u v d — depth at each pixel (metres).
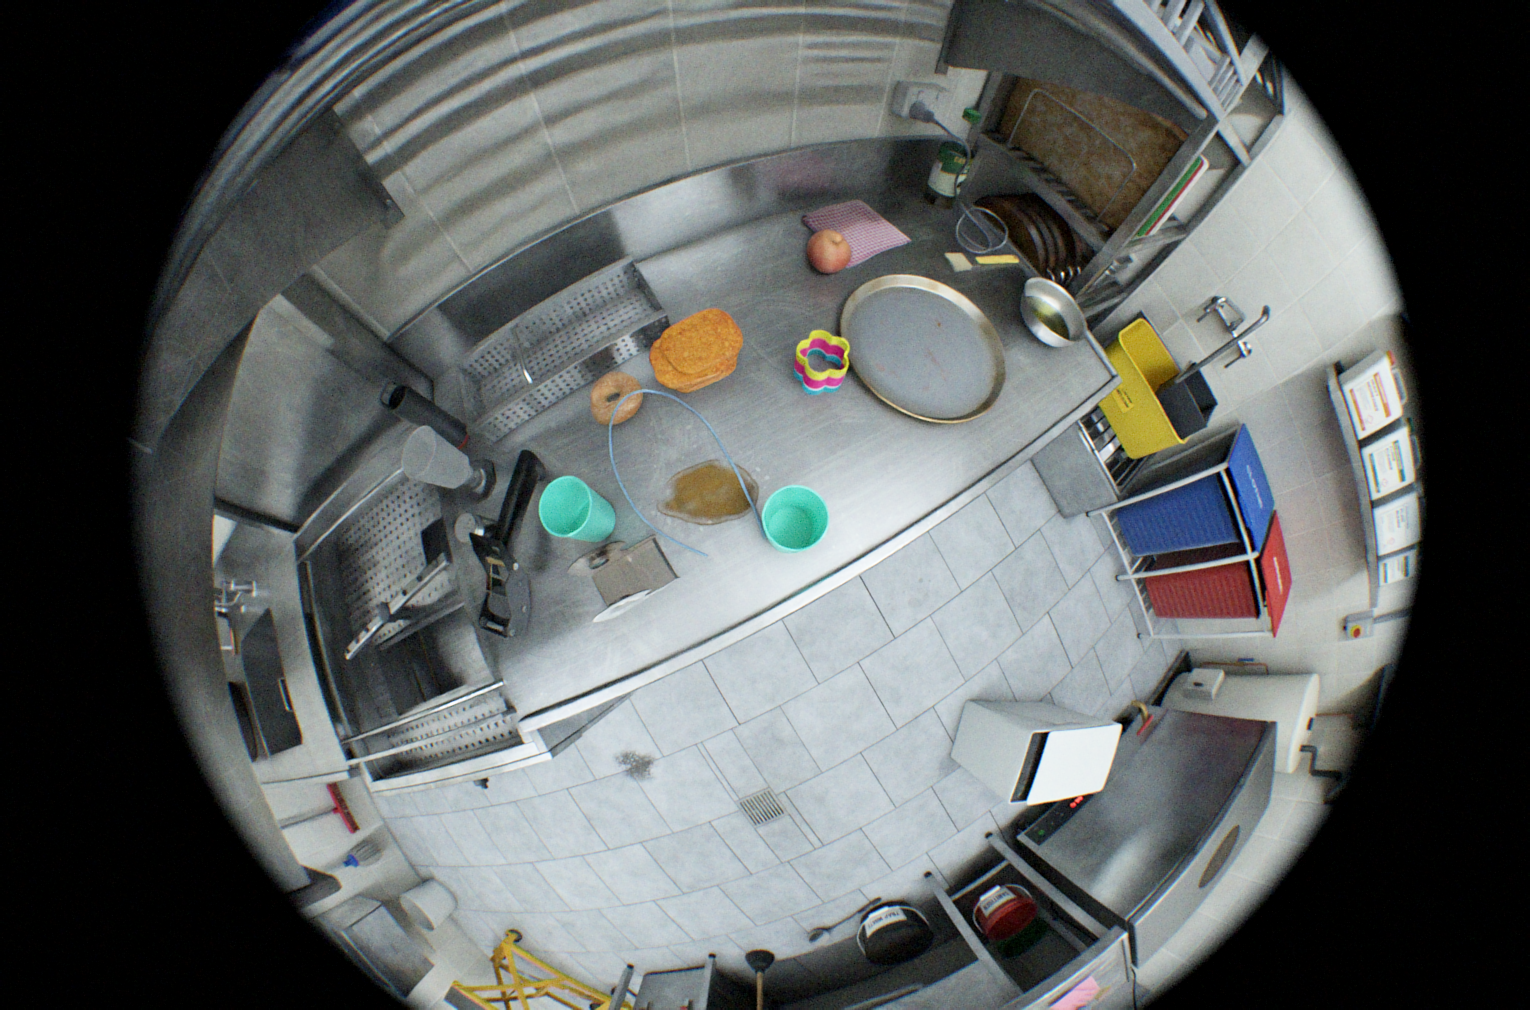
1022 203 0.735
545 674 0.456
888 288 0.663
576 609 0.487
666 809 1.096
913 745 1.204
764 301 0.642
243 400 0.207
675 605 0.497
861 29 0.362
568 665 0.463
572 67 0.281
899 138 0.625
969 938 0.547
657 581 0.504
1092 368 0.646
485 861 0.879
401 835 0.806
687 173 0.549
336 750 0.329
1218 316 0.734
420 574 0.534
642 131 0.435
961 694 1.264
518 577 0.449
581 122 0.370
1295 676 0.436
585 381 0.579
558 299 0.555
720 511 0.535
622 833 1.043
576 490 0.487
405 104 0.177
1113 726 0.796
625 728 1.191
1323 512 0.424
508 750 0.433
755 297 0.644
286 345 0.243
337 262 0.273
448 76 0.186
